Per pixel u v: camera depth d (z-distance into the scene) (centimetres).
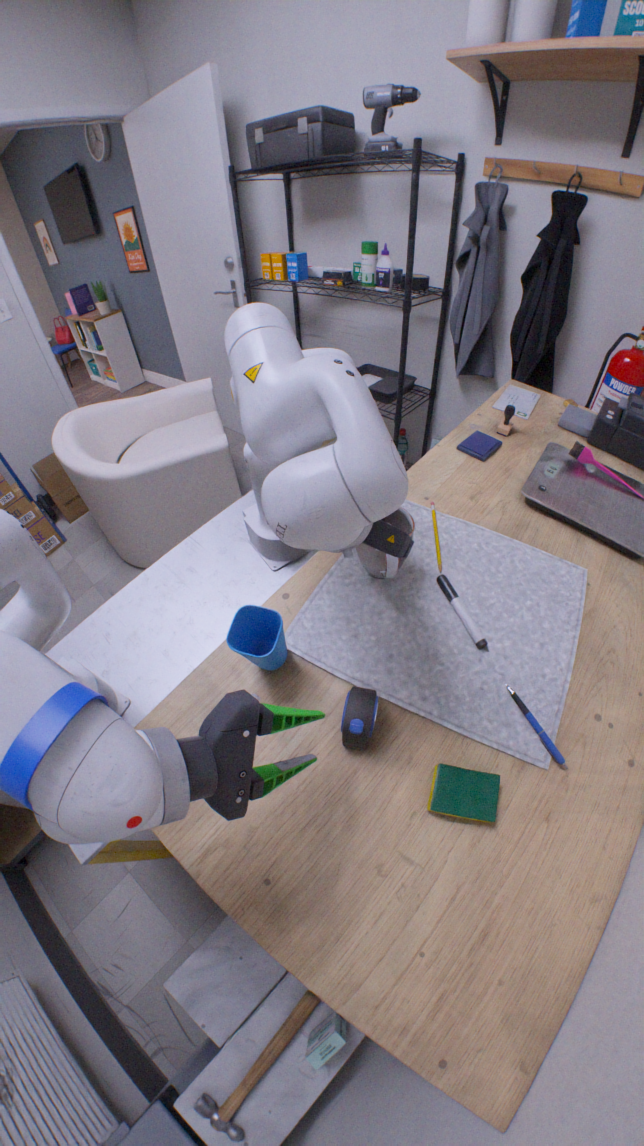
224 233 143.0
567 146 70.4
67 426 137.9
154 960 80.0
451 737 44.9
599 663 50.1
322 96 92.8
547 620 54.8
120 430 173.4
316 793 41.1
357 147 102.7
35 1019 48.5
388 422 195.1
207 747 27.6
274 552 78.1
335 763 43.4
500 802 39.3
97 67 97.7
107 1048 57.4
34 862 94.2
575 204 77.0
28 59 79.4
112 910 88.2
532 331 111.4
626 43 38.4
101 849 45.8
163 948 82.6
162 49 99.5
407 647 52.8
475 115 76.7
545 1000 25.0
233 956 68.0
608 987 22.8
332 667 51.1
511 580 59.9
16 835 91.9
